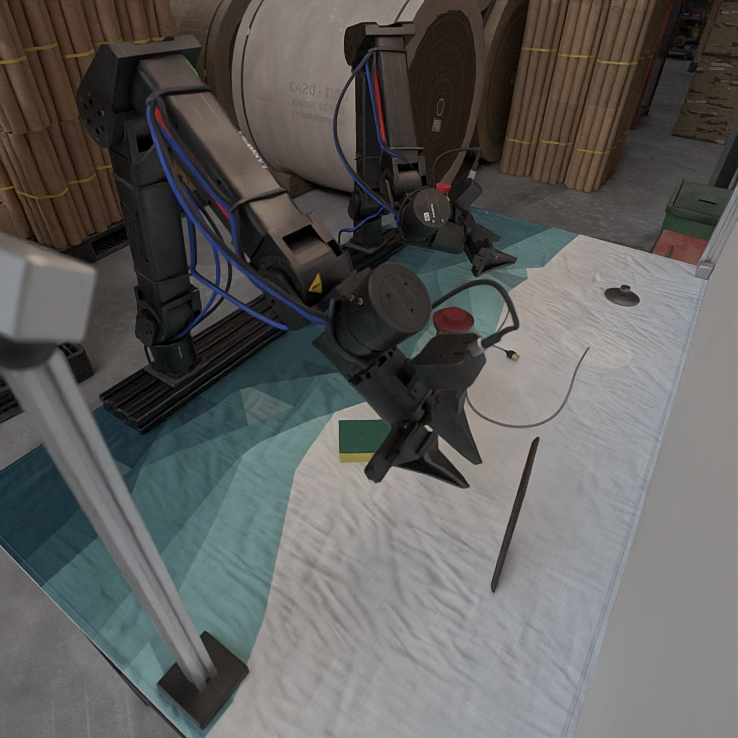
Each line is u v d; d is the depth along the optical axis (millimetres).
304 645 489
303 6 2674
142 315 655
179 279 634
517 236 1209
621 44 3013
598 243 1189
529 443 697
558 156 3560
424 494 629
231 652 482
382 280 391
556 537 585
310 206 3274
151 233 564
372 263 1064
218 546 569
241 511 605
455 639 496
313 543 574
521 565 557
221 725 436
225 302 2370
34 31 2065
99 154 2521
